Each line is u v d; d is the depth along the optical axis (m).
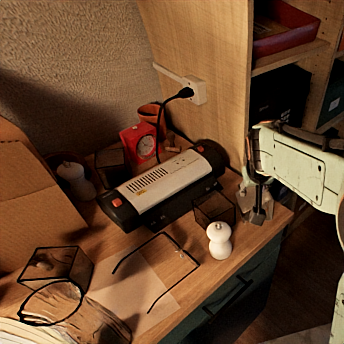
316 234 1.869
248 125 0.809
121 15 0.713
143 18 0.725
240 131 0.755
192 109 0.829
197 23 0.619
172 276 0.617
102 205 0.634
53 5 0.647
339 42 0.910
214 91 0.721
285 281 1.622
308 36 0.802
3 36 0.628
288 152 0.231
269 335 1.425
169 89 0.838
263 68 0.684
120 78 0.769
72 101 0.719
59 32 0.661
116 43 0.725
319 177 0.188
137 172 0.791
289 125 0.248
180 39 0.681
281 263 1.692
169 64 0.765
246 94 0.664
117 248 0.639
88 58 0.701
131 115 0.856
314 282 1.645
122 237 0.658
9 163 0.455
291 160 0.228
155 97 0.884
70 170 0.630
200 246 0.673
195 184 0.755
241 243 0.695
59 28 0.659
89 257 0.616
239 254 0.675
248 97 0.676
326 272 1.699
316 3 0.822
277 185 1.375
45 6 0.643
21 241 0.551
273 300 1.541
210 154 0.766
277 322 1.471
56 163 0.736
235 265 0.656
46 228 0.570
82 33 0.680
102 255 0.624
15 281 0.565
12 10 0.626
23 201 0.513
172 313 0.569
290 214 0.777
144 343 0.528
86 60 0.701
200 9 0.594
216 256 0.638
